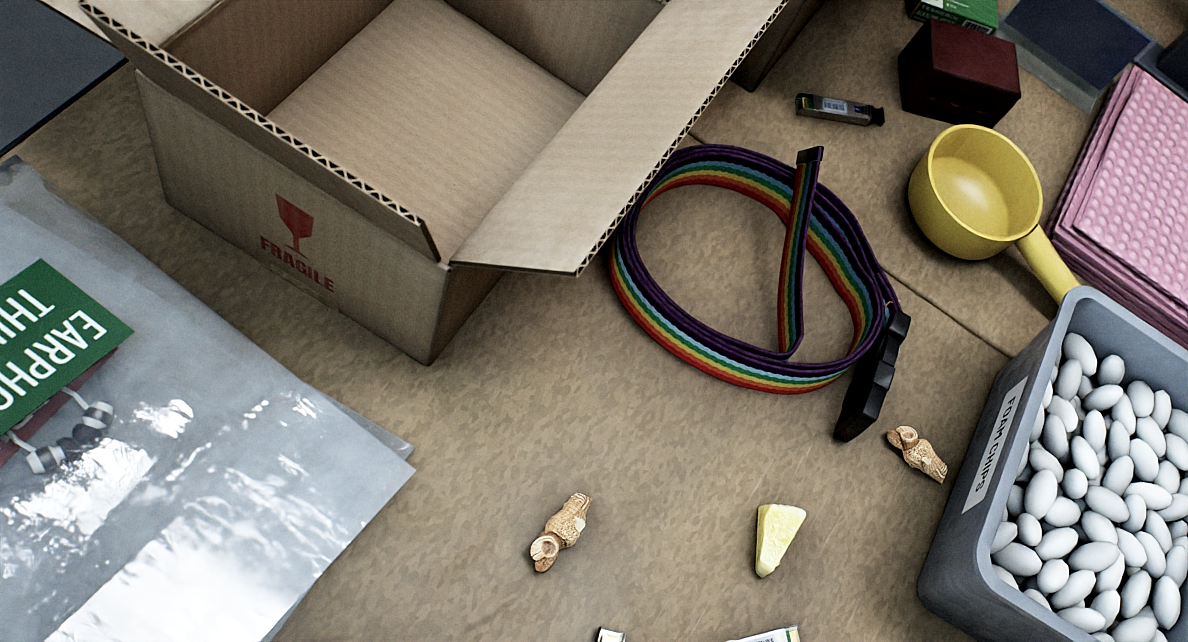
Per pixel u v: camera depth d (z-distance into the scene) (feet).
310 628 1.662
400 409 1.857
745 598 1.965
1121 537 2.080
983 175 2.610
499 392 1.941
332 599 1.691
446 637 1.735
